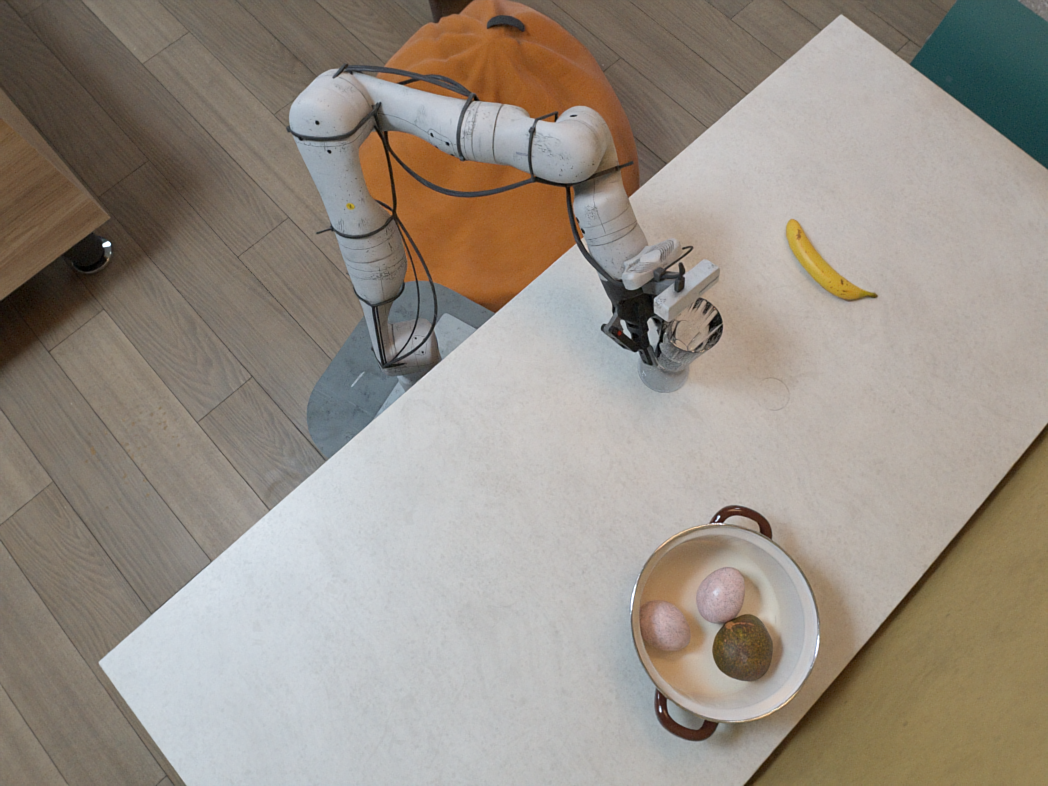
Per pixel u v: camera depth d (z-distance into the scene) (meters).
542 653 0.879
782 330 1.007
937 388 0.981
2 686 1.548
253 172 1.938
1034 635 0.655
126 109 2.001
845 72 1.141
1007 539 0.843
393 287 1.002
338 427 1.417
